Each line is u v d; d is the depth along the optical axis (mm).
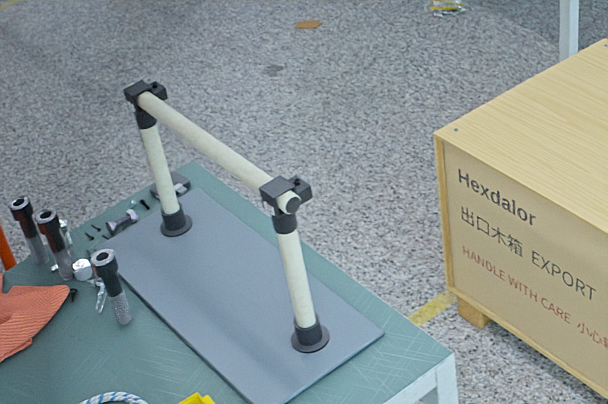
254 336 1532
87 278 1658
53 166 3206
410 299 2678
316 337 1501
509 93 2362
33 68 3712
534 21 3716
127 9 4006
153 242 1701
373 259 2794
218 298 1594
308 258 1671
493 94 3359
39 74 3671
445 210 2400
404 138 3196
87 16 3998
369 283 2727
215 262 1656
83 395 1474
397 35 3677
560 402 2414
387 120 3273
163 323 1577
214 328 1547
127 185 3099
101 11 4018
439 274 2742
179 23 3867
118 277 1524
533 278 2294
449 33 3670
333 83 3455
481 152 2198
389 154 3138
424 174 3058
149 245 1696
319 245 2846
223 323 1554
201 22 3857
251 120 3317
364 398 1454
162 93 1541
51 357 1533
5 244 2059
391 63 3532
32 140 3332
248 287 1610
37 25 3990
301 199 1335
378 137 3207
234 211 1769
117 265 1503
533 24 3699
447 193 2367
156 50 3719
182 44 3736
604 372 2286
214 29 3804
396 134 3214
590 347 2274
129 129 3330
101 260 1502
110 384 1488
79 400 1467
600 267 2086
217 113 3362
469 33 3665
